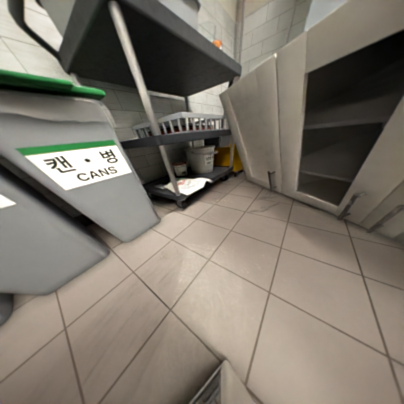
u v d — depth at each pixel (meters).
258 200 0.765
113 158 0.377
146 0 0.273
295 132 0.444
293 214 0.608
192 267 0.419
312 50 0.279
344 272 0.354
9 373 0.256
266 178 0.834
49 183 0.298
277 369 0.225
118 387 0.226
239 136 0.736
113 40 0.338
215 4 0.846
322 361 0.227
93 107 0.302
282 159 0.587
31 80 0.210
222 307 0.314
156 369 0.240
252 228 0.553
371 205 0.409
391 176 0.320
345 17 0.222
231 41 1.082
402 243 0.412
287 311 0.293
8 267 0.297
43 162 0.275
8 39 0.377
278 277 0.361
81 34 0.314
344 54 0.249
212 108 1.206
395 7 0.185
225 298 0.330
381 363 0.218
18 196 0.271
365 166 0.349
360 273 0.347
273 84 0.392
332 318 0.274
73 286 0.407
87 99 0.283
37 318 0.338
